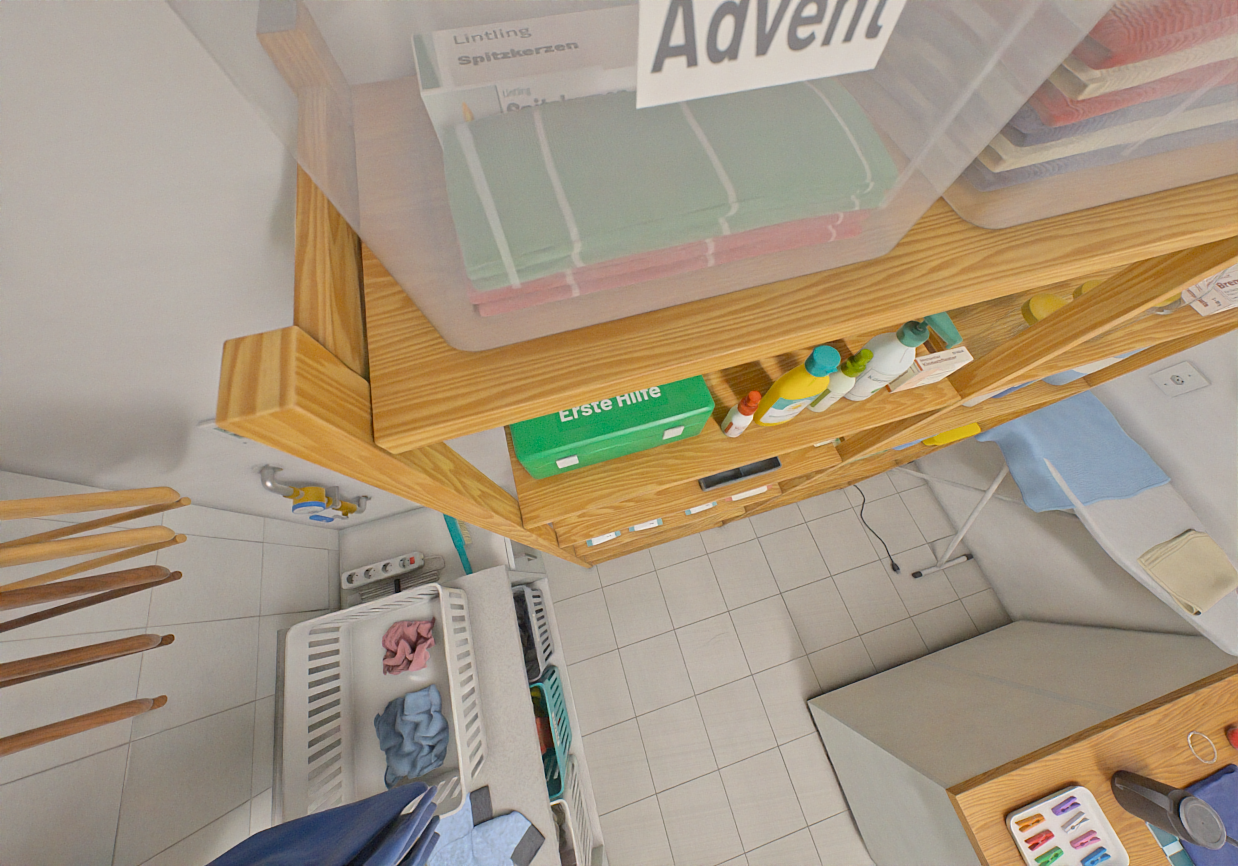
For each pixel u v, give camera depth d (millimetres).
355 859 571
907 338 473
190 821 725
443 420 205
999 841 901
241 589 946
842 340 638
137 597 739
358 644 1037
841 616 1898
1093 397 1339
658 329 229
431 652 1032
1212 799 924
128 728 676
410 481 255
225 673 857
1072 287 687
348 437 184
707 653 1830
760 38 115
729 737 1707
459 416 206
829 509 2098
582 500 532
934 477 1915
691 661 1817
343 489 1053
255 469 818
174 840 695
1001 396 974
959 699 1358
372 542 1334
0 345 435
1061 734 1048
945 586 1955
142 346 487
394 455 222
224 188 363
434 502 309
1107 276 697
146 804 672
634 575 1960
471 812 904
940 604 1923
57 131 299
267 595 1011
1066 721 1090
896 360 499
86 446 619
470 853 877
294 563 1125
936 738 1192
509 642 1047
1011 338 514
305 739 839
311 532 1223
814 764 1674
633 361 220
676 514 1223
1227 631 1076
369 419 206
